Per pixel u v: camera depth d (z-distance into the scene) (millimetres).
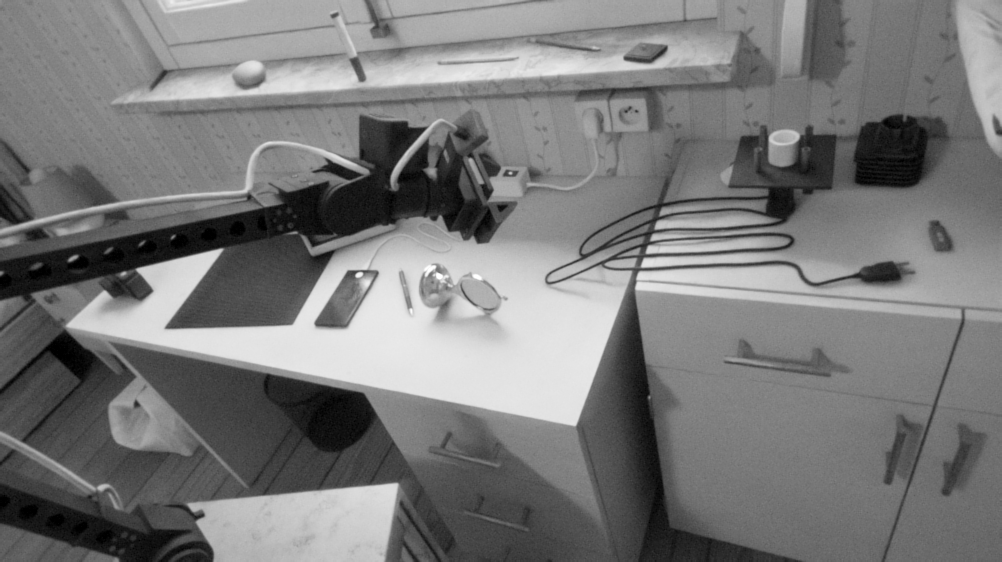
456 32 1272
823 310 835
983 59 640
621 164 1280
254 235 627
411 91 1202
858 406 932
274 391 1957
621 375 1133
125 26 1582
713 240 971
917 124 1012
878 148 940
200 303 1346
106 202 2202
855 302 822
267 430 1946
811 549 1256
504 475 1143
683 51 1009
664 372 1049
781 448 1070
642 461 1357
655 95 1149
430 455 1202
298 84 1351
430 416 1088
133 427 2094
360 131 706
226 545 878
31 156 2179
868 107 1023
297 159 1653
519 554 1389
